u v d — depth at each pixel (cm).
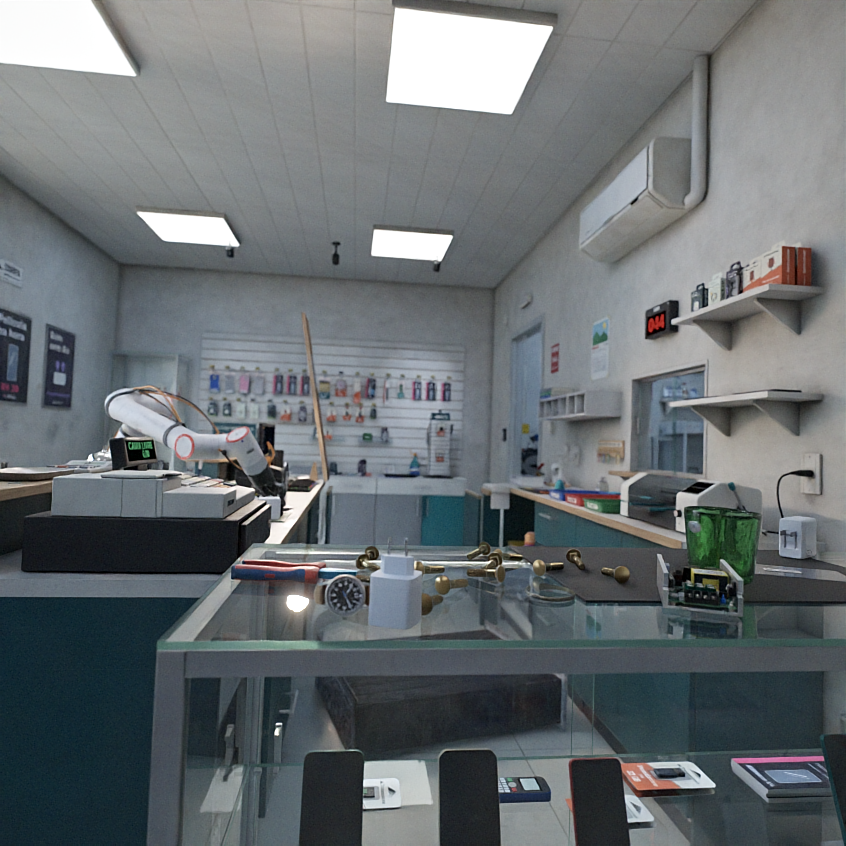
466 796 73.9
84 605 100.7
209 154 340.1
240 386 569.8
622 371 308.5
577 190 370.8
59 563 104.2
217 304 577.4
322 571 76.0
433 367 598.3
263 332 581.6
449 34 226.4
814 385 178.6
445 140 315.0
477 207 403.0
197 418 571.5
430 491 553.1
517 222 427.8
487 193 379.8
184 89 276.6
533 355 612.7
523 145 317.2
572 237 390.0
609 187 284.3
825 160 177.8
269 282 584.0
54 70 265.3
